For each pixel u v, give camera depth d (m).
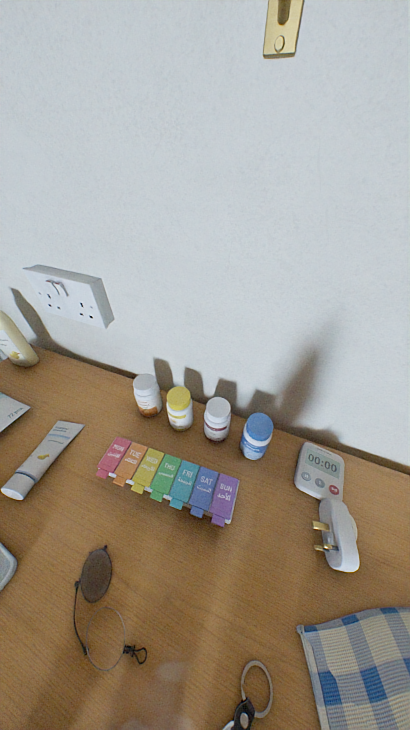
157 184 0.253
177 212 0.264
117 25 0.186
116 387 0.498
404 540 0.315
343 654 0.235
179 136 0.218
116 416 0.445
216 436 0.391
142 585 0.277
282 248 0.247
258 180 0.217
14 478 0.328
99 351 0.530
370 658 0.234
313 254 0.240
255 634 0.251
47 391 0.485
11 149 0.290
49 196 0.313
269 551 0.303
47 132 0.260
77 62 0.211
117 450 0.367
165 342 0.422
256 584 0.280
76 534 0.311
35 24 0.205
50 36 0.206
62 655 0.238
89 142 0.251
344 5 0.144
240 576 0.285
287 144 0.194
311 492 0.344
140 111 0.217
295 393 0.382
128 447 0.373
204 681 0.228
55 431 0.411
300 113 0.180
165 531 0.316
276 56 0.164
